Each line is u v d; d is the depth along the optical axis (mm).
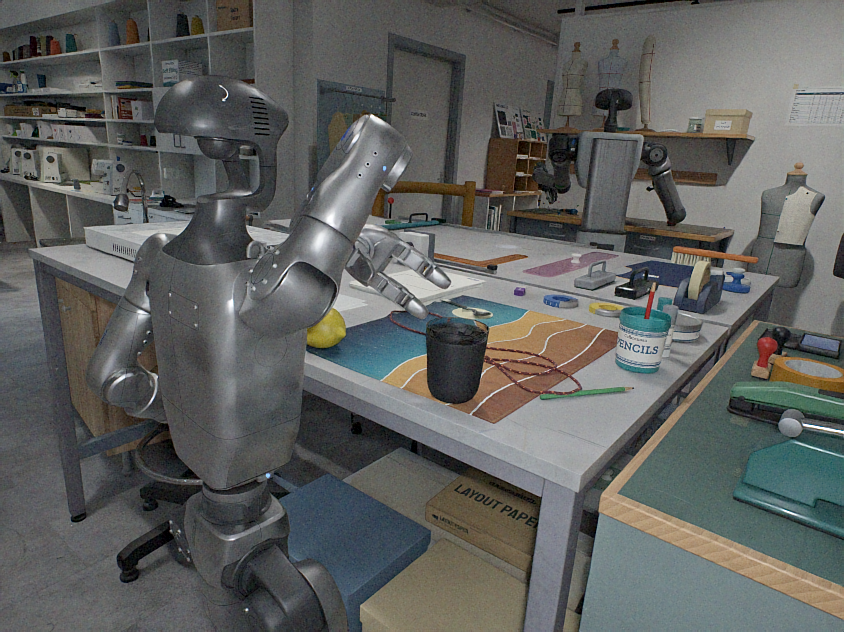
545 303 1341
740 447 745
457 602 1079
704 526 577
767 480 620
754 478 628
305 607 710
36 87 6698
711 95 3404
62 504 1950
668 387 881
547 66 6225
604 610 658
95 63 5657
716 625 578
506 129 5693
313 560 774
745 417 837
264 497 769
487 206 5270
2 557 1694
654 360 925
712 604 576
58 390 1725
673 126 3567
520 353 990
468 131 5337
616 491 630
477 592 1107
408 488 1549
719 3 3286
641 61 3481
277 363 654
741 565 543
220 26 3852
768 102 3232
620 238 2732
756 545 552
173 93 587
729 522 586
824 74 3051
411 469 1638
